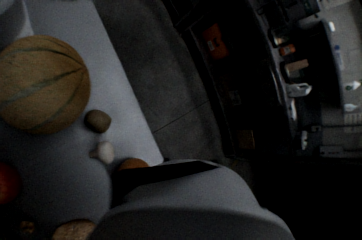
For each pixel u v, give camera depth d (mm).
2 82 98
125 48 1230
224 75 1478
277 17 982
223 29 1226
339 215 1509
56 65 124
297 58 1075
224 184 53
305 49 961
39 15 213
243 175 2135
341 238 1085
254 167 2386
